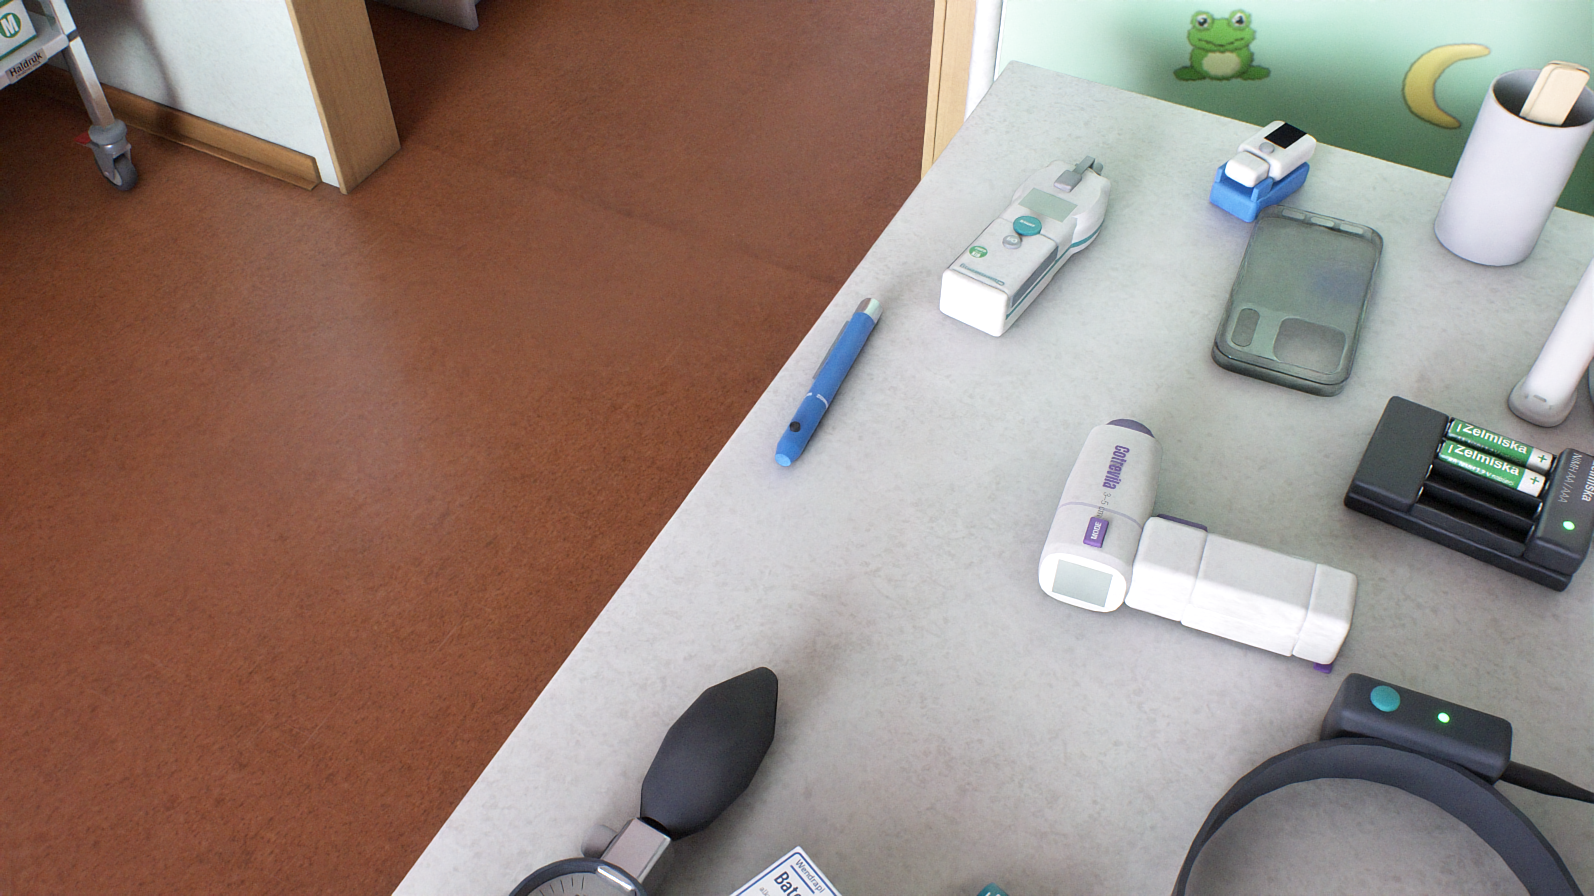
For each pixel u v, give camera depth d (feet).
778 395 2.611
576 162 7.848
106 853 5.138
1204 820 2.041
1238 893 1.968
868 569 2.344
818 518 2.417
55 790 5.307
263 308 7.071
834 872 1.992
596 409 6.595
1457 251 2.846
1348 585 2.166
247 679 5.627
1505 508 2.371
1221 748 2.119
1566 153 2.631
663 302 7.082
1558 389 2.499
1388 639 2.246
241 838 5.174
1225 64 3.719
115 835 5.185
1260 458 2.501
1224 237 2.901
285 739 5.446
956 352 2.683
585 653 2.238
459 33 8.719
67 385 6.721
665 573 2.341
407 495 6.255
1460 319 2.735
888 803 2.062
